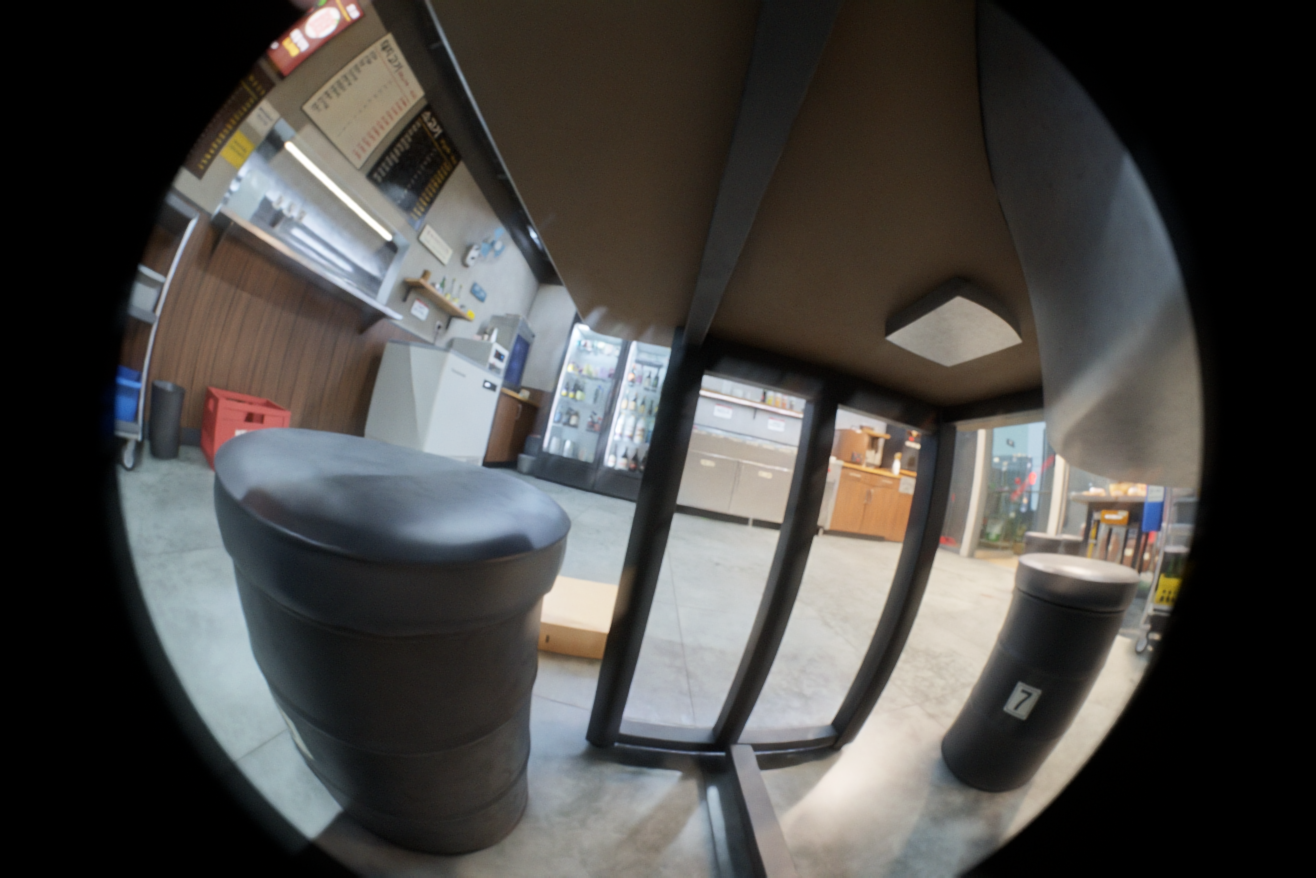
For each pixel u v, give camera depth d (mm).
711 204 193
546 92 110
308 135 485
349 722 80
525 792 212
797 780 300
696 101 112
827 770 313
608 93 112
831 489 3161
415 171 1415
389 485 172
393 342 1737
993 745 150
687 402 415
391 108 889
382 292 1682
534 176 184
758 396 3988
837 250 201
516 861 102
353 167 923
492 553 158
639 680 593
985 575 1735
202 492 292
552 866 110
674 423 412
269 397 901
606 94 113
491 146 1980
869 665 402
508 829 148
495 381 2408
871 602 1255
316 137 545
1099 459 60
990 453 2669
